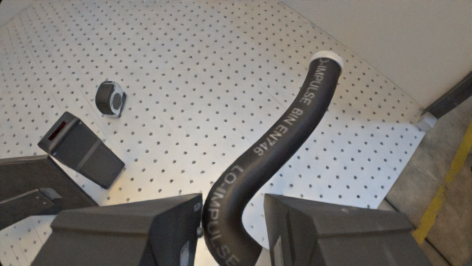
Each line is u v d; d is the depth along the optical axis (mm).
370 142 460
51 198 318
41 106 458
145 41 545
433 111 461
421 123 470
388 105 502
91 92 478
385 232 52
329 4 528
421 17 394
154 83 494
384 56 506
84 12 585
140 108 467
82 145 289
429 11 376
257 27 581
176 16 586
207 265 355
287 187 414
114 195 392
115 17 578
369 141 461
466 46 358
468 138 1352
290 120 150
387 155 450
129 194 394
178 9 598
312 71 171
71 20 571
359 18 495
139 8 595
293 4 607
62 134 256
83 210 57
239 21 588
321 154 444
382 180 427
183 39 552
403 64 482
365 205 406
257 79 512
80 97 471
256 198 403
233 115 471
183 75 507
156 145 435
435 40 399
